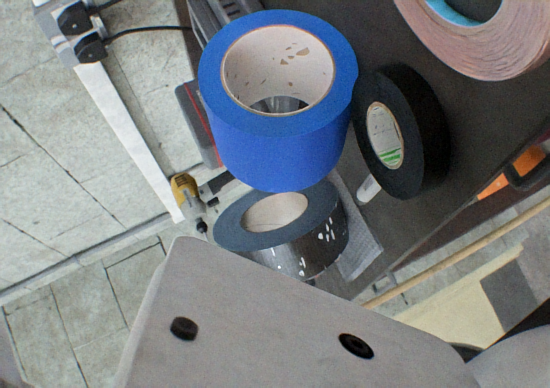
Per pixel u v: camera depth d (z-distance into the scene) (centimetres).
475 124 23.5
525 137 19.9
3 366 5.7
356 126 32.7
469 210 104.7
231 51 34.2
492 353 15.0
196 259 10.0
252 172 37.2
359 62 33.6
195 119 67.8
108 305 162.8
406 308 160.6
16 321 161.2
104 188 123.5
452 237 102.8
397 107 26.7
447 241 102.7
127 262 167.4
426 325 174.9
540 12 14.2
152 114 103.9
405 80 26.1
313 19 34.6
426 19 21.6
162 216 155.6
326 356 8.7
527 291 177.2
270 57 37.9
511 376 12.8
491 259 164.9
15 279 147.3
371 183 38.3
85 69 76.1
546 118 18.0
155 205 148.8
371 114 30.3
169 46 86.2
